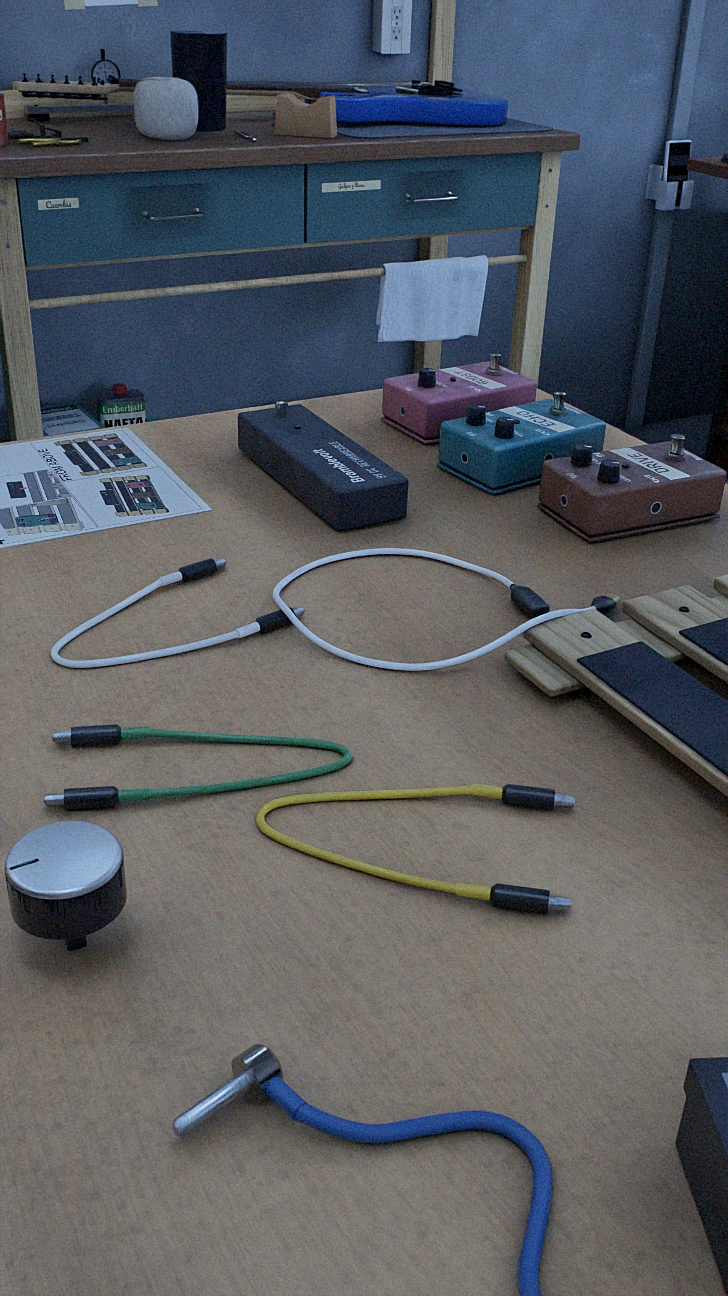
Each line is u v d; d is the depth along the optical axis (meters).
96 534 0.801
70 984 0.457
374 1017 0.448
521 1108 0.415
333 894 0.505
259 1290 0.356
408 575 0.763
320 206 2.266
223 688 0.641
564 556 0.795
